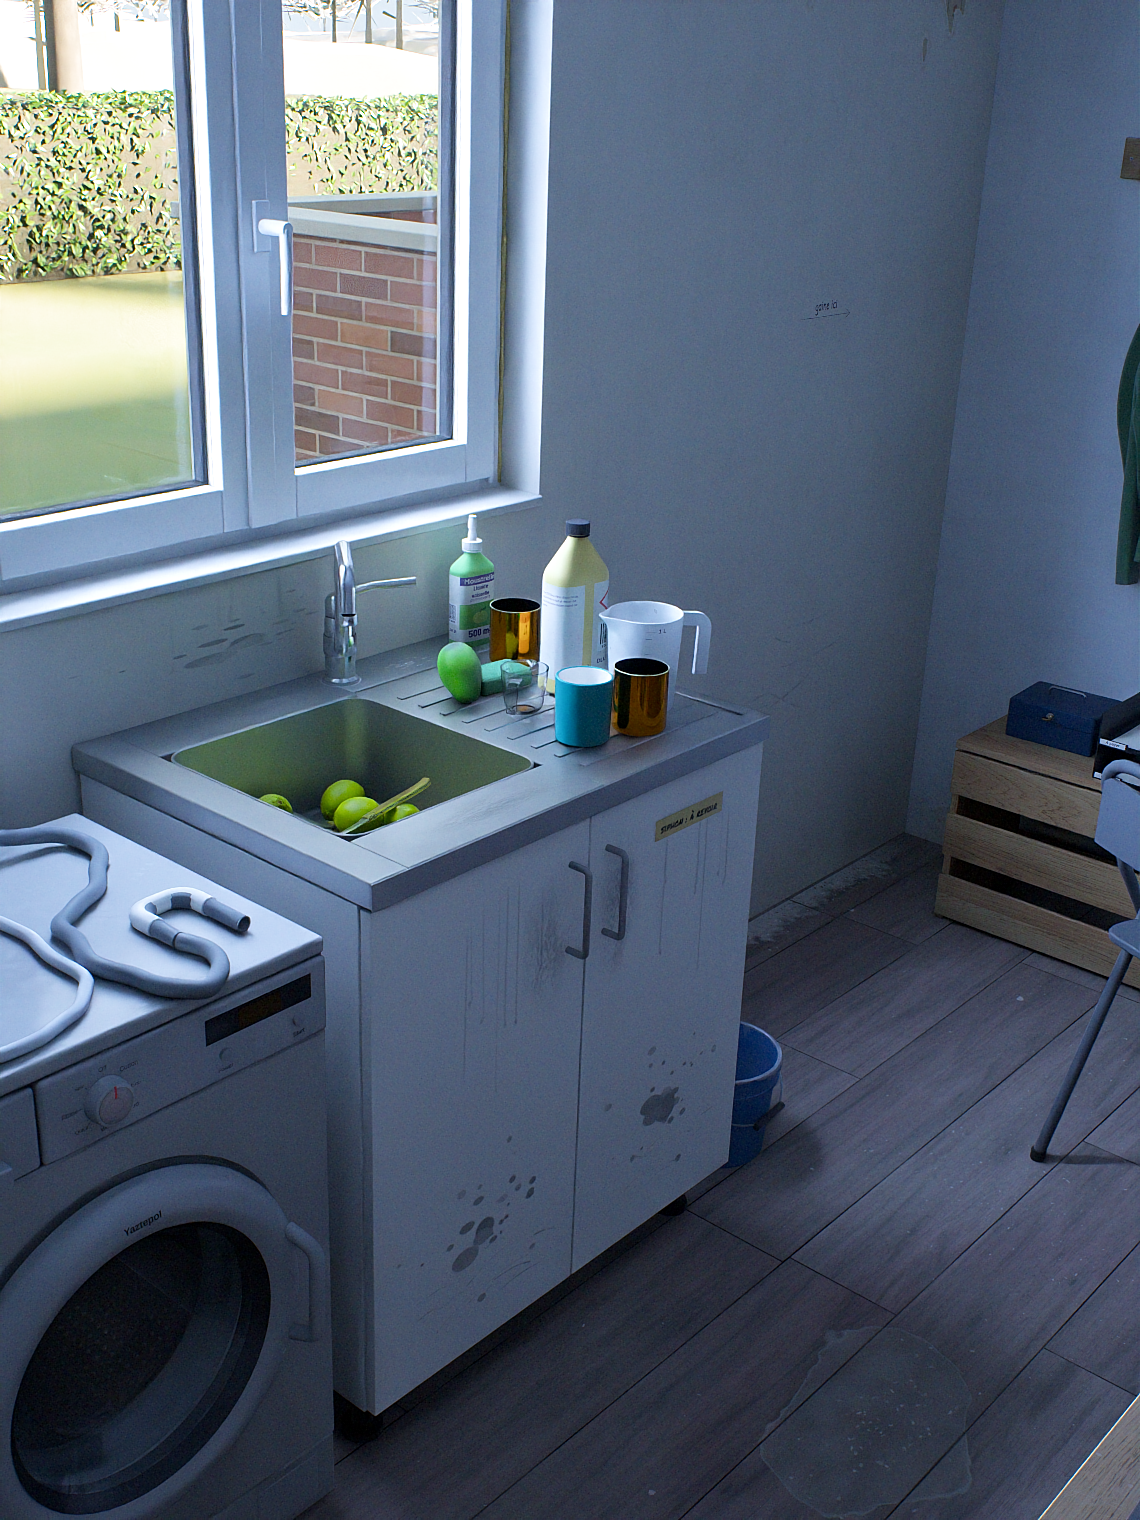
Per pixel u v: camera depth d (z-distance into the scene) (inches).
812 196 129.80
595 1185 100.33
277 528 103.63
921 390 150.18
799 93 125.02
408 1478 91.55
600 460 119.43
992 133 146.64
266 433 99.22
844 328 138.17
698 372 125.14
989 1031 136.46
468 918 84.29
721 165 120.50
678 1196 108.31
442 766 97.27
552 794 88.06
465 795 87.66
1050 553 153.50
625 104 111.29
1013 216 147.38
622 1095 99.82
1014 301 149.38
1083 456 149.01
